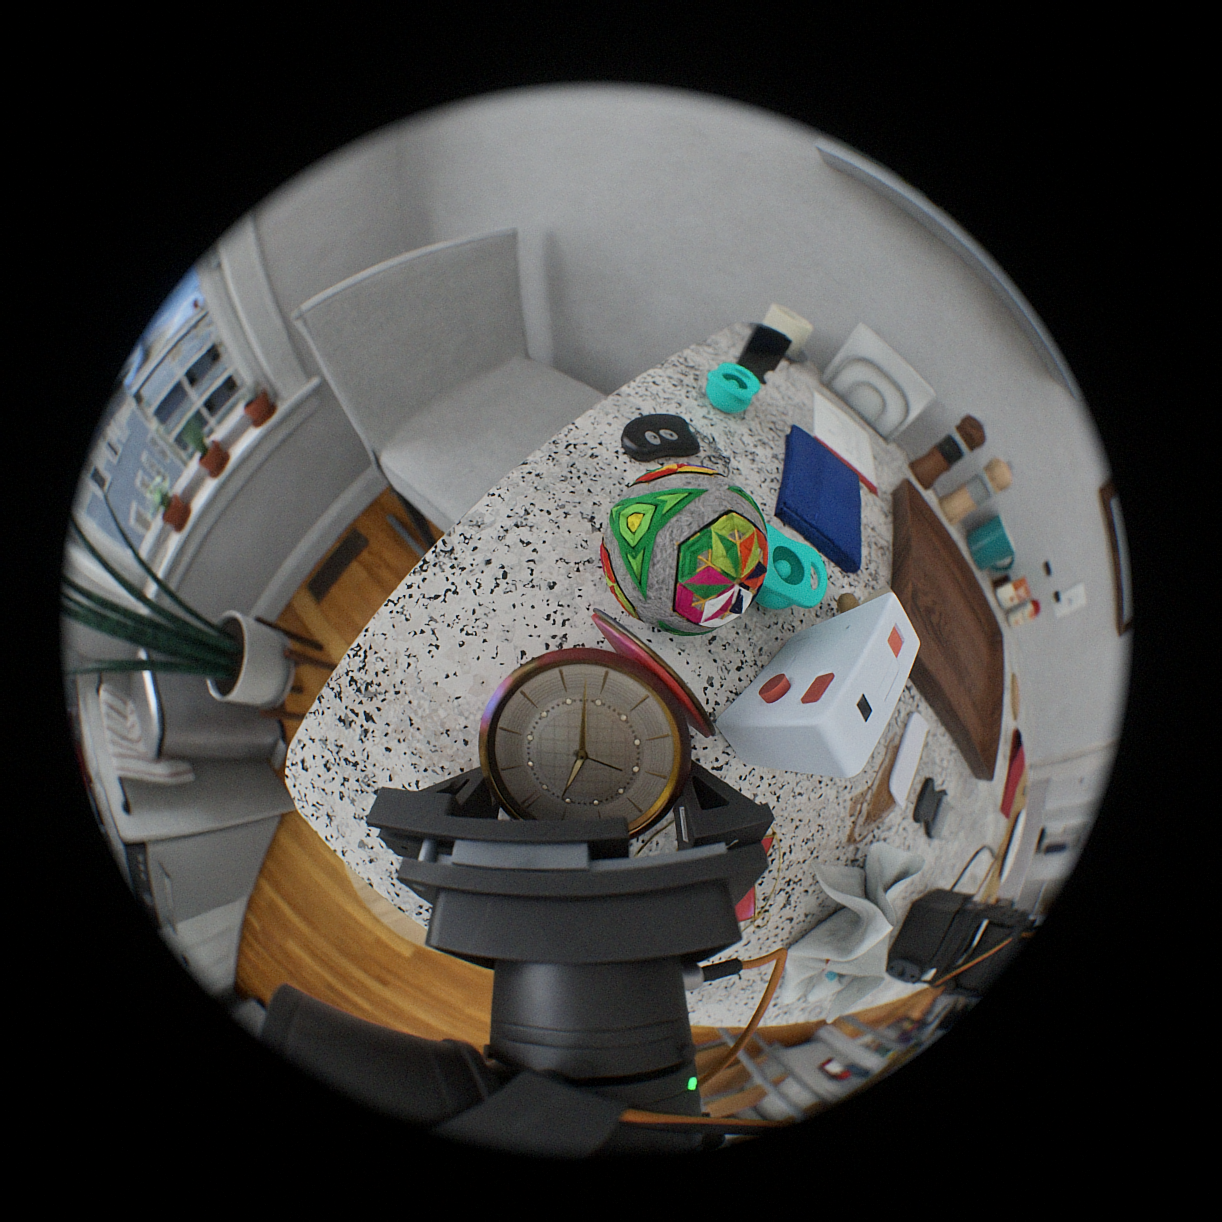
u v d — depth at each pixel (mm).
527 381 580
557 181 207
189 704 399
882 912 89
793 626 199
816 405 301
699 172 129
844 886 137
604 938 55
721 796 112
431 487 477
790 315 294
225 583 635
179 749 316
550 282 464
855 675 97
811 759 106
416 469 483
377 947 647
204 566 517
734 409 238
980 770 176
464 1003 620
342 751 139
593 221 293
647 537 122
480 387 558
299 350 440
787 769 126
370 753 142
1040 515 156
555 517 196
